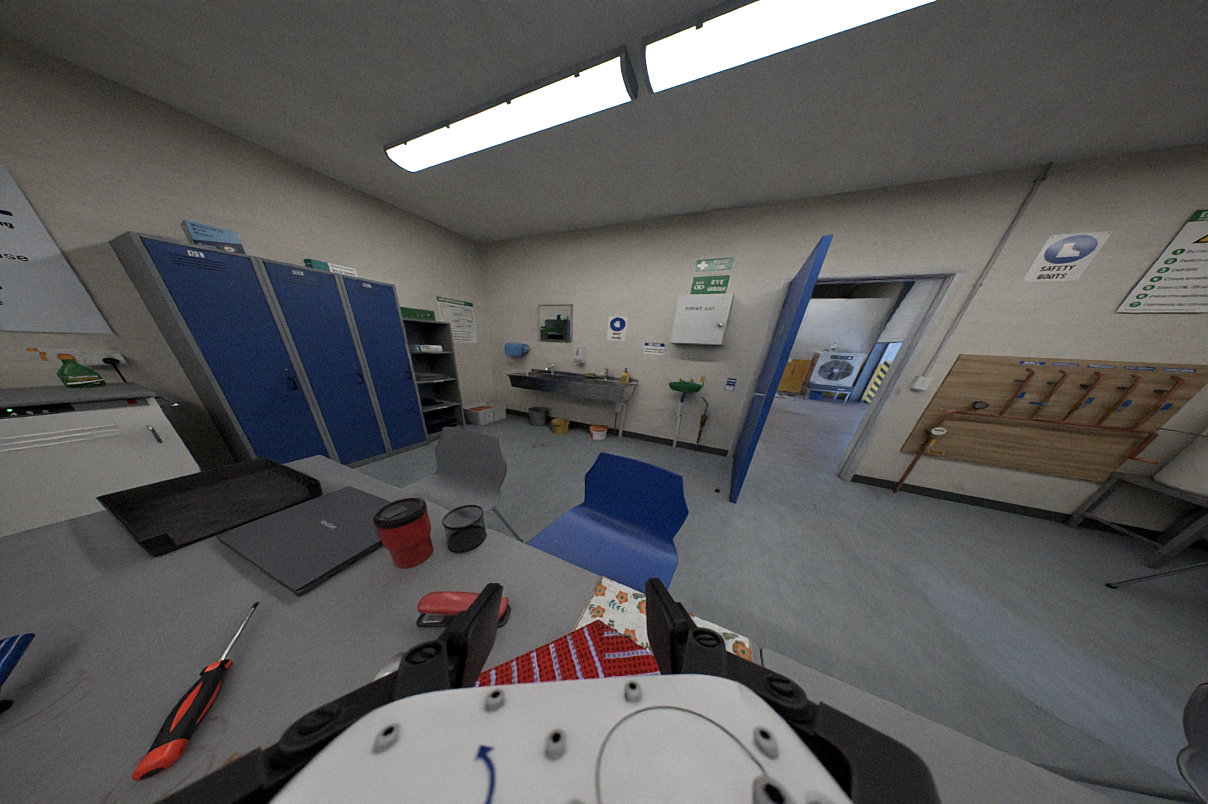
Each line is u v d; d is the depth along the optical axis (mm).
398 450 2171
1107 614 1091
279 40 939
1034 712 769
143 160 1226
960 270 1538
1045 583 1231
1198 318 1290
